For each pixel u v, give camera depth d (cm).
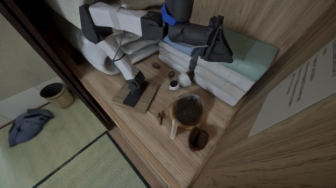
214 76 66.0
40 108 146.9
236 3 66.9
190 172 49.5
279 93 31.5
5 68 109.0
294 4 53.4
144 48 89.8
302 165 12.6
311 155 12.4
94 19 39.0
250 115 41.5
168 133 58.9
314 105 17.1
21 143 122.2
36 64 123.3
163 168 49.8
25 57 114.5
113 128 136.8
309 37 42.9
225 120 65.0
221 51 34.1
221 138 57.4
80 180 106.9
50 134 129.1
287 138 17.3
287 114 21.4
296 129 17.0
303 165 12.5
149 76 82.2
